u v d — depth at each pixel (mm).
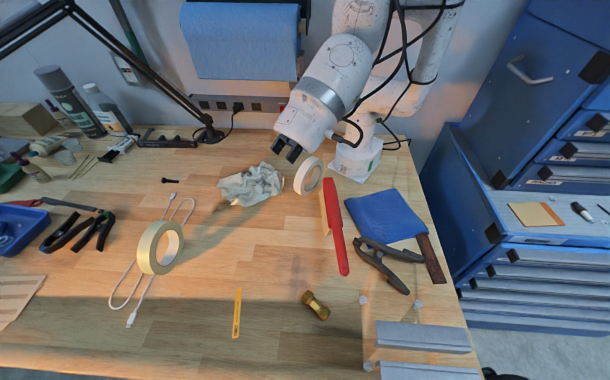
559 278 608
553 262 547
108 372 419
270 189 690
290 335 456
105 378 1120
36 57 787
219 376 415
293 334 457
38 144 763
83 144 848
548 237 545
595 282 609
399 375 303
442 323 469
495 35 649
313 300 477
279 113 877
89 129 836
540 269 622
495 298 746
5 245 577
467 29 643
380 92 544
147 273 483
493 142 652
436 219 854
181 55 748
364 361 428
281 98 819
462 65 711
